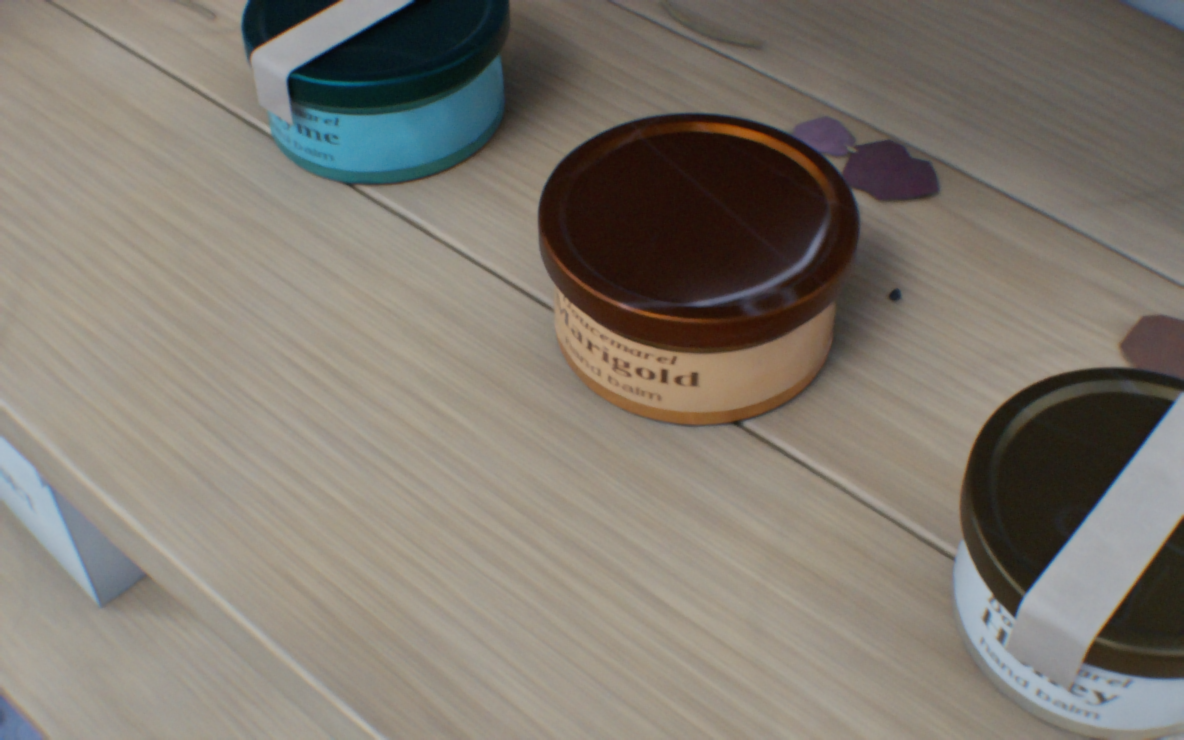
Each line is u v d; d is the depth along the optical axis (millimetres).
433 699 331
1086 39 500
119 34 509
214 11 517
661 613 346
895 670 335
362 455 379
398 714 329
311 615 347
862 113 471
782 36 500
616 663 337
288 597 350
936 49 495
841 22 505
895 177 446
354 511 367
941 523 362
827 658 337
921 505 366
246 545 361
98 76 493
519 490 371
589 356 383
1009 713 326
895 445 379
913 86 481
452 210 442
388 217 440
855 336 405
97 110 480
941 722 325
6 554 804
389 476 375
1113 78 484
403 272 424
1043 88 480
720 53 496
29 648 762
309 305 416
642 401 381
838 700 330
